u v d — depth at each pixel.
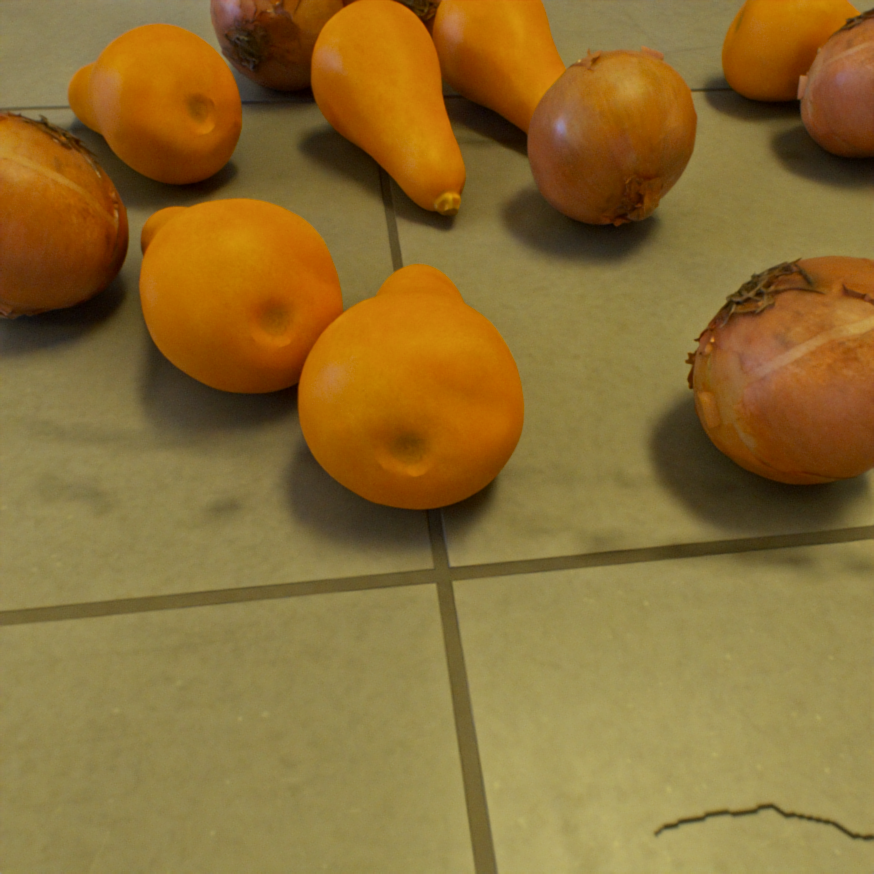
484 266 0.325
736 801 0.181
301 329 0.238
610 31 0.515
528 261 0.329
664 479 0.248
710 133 0.417
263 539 0.227
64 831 0.172
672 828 0.176
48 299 0.267
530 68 0.375
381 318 0.197
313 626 0.208
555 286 0.317
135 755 0.184
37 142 0.251
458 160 0.335
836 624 0.214
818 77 0.369
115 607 0.210
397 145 0.336
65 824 0.173
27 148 0.247
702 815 0.178
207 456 0.248
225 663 0.200
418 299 0.205
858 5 0.566
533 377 0.279
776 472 0.221
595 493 0.243
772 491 0.246
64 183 0.252
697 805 0.180
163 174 0.340
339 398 0.195
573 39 0.503
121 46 0.315
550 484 0.245
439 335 0.194
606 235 0.345
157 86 0.315
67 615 0.208
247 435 0.255
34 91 0.425
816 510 0.241
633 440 0.259
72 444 0.250
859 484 0.249
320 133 0.402
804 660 0.206
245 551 0.224
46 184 0.247
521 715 0.193
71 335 0.287
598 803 0.180
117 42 0.318
